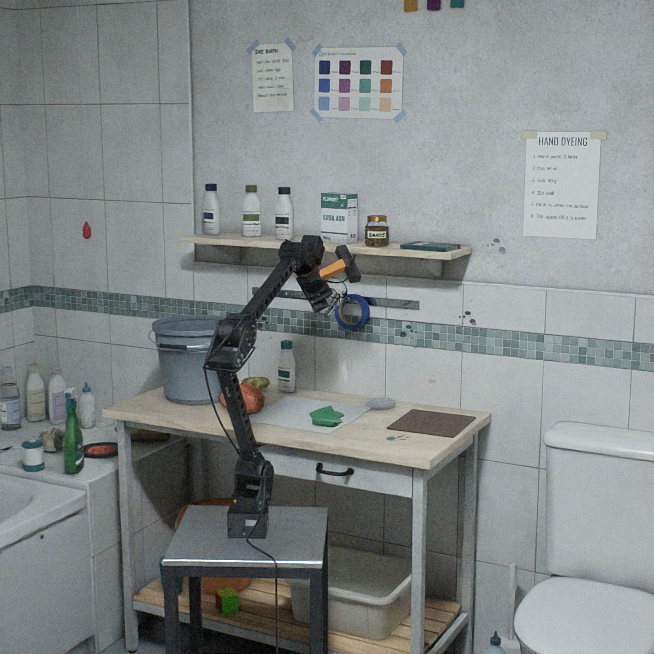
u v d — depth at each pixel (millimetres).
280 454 2952
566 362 3019
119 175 3630
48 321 3898
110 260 3714
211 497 3690
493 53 2964
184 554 2540
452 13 2998
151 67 3492
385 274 3239
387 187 3185
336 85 3203
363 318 3236
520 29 2917
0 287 3763
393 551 3386
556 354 3022
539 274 3014
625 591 2772
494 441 3157
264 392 3374
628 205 2865
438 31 3027
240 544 2600
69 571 3185
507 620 3242
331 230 3174
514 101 2960
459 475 3231
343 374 3358
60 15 3628
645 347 2901
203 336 3165
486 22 2958
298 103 3275
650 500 2785
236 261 3463
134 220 3635
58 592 3147
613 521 2844
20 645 3018
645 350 2902
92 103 3631
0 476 3352
